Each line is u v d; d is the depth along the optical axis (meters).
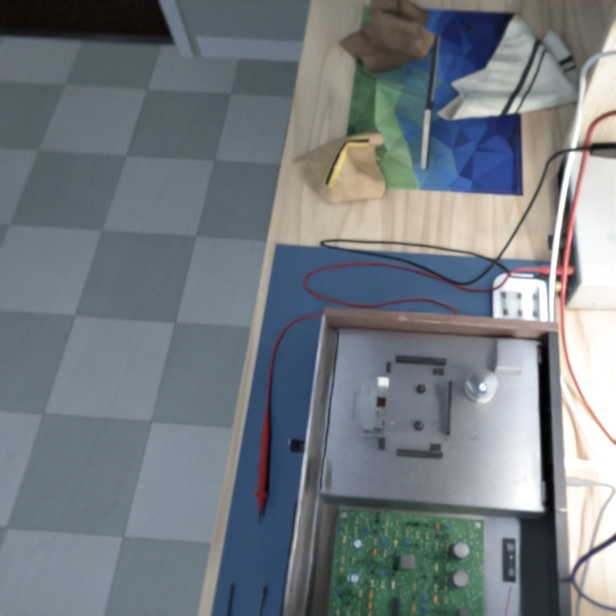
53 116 2.145
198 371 1.743
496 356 0.684
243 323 1.806
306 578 0.612
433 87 0.819
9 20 2.349
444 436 0.664
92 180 2.028
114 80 2.216
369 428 0.655
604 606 0.655
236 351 1.769
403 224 0.875
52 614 1.481
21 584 1.509
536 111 0.964
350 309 0.699
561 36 1.033
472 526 0.671
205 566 1.525
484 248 0.858
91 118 2.141
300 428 0.748
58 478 1.618
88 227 1.950
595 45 1.024
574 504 0.712
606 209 0.786
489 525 0.686
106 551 1.541
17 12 2.367
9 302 1.838
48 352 1.769
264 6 2.061
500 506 0.633
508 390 0.686
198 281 1.866
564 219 0.819
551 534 0.658
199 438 1.663
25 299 1.842
